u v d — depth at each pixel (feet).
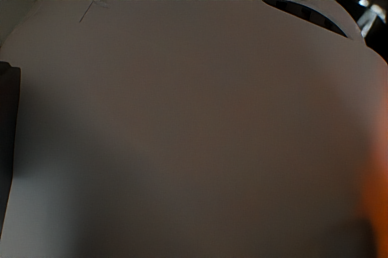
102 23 0.390
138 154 0.331
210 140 0.351
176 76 0.378
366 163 0.377
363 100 0.415
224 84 0.386
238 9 0.443
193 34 0.409
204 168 0.336
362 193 0.360
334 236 0.333
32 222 0.351
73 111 0.343
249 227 0.322
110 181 0.328
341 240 0.333
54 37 0.372
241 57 0.408
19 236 0.359
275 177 0.347
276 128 0.373
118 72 0.366
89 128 0.338
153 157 0.332
